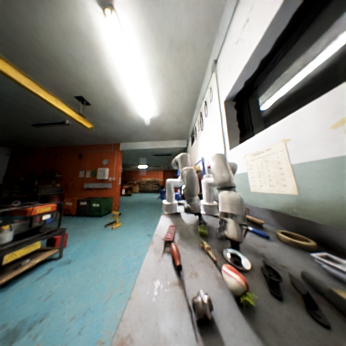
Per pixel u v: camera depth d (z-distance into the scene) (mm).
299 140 323
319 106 277
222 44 782
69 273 894
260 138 470
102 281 820
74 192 3123
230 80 702
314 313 126
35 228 1028
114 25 821
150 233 1629
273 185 411
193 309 130
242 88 694
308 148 301
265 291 156
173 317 127
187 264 212
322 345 102
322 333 111
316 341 105
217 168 339
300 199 323
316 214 286
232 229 227
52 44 946
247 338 108
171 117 2027
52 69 1153
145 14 785
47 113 1865
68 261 1036
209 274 187
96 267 960
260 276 181
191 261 220
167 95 1519
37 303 665
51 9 755
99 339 508
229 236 228
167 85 1364
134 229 1778
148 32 880
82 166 3250
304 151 311
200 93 1462
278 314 128
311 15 374
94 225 1959
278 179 390
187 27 854
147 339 109
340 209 244
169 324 120
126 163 6430
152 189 9381
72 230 1746
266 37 452
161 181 9237
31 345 488
